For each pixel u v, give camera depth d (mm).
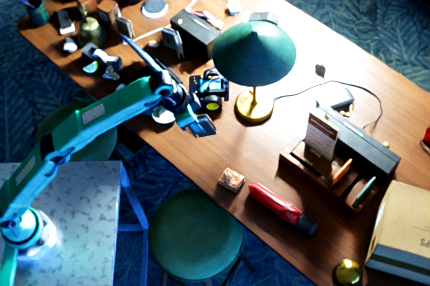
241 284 2479
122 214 2678
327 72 1926
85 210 1826
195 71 1955
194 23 1946
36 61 3189
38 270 1728
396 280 1550
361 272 1530
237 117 1851
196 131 1502
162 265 1879
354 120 1823
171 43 1984
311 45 1990
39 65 3172
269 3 2103
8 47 3259
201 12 2062
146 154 2838
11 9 3423
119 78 1957
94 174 1892
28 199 1497
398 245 1405
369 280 1555
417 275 1502
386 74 1911
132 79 1952
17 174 1486
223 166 1762
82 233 1786
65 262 1738
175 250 1879
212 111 1867
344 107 1850
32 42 2069
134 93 1312
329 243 1618
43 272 1724
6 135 2940
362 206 1622
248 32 1552
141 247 2589
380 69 1923
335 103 1825
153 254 1900
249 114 1830
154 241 1909
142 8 2121
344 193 1674
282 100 1876
